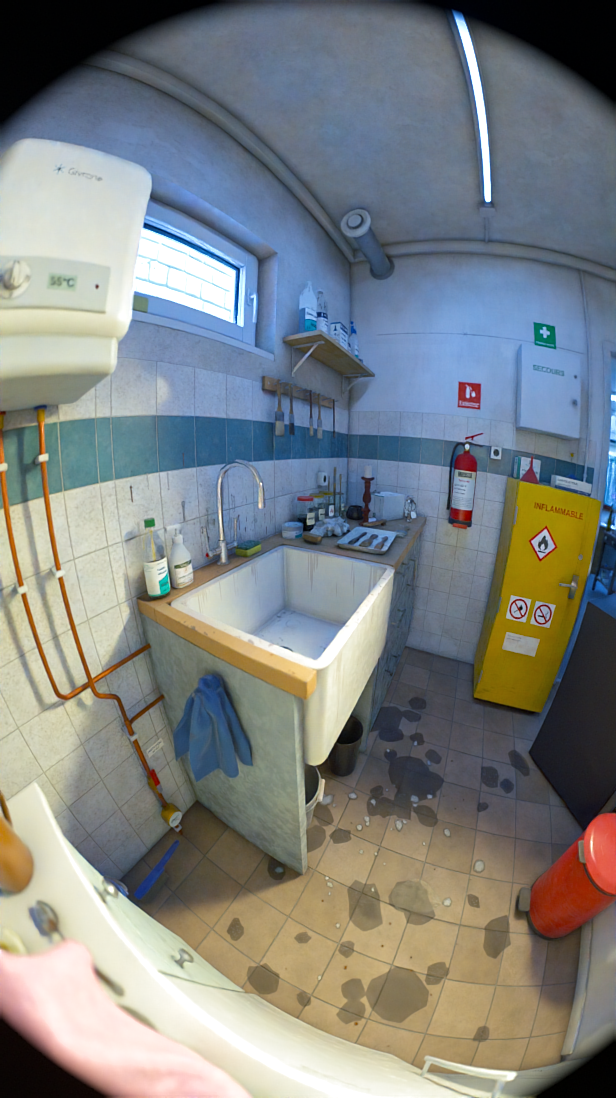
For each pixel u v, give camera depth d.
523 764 1.171
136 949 0.132
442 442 1.693
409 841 0.939
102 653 0.670
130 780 0.758
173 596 0.781
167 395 0.733
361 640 0.752
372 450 1.927
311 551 1.171
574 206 0.484
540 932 0.439
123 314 0.329
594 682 0.861
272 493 1.304
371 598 0.813
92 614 0.635
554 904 0.441
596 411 1.140
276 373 1.167
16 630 0.438
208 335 0.805
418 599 2.054
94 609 0.640
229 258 0.851
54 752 0.517
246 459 1.109
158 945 0.257
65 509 0.533
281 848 0.815
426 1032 0.266
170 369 0.717
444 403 1.617
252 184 0.694
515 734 1.357
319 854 0.911
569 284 0.951
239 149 0.552
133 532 0.726
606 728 0.759
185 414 0.809
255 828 0.853
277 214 0.876
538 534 1.213
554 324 1.111
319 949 0.581
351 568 1.095
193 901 0.680
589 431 1.191
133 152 0.279
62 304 0.228
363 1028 0.318
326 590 1.173
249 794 0.770
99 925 0.132
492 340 1.348
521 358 1.201
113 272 0.278
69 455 0.515
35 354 0.232
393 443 1.845
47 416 0.438
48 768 0.492
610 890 0.284
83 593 0.606
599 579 2.931
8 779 0.371
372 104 0.370
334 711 0.649
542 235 0.820
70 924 0.115
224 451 0.995
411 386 1.681
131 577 0.740
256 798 0.756
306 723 0.601
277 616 1.231
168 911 0.619
